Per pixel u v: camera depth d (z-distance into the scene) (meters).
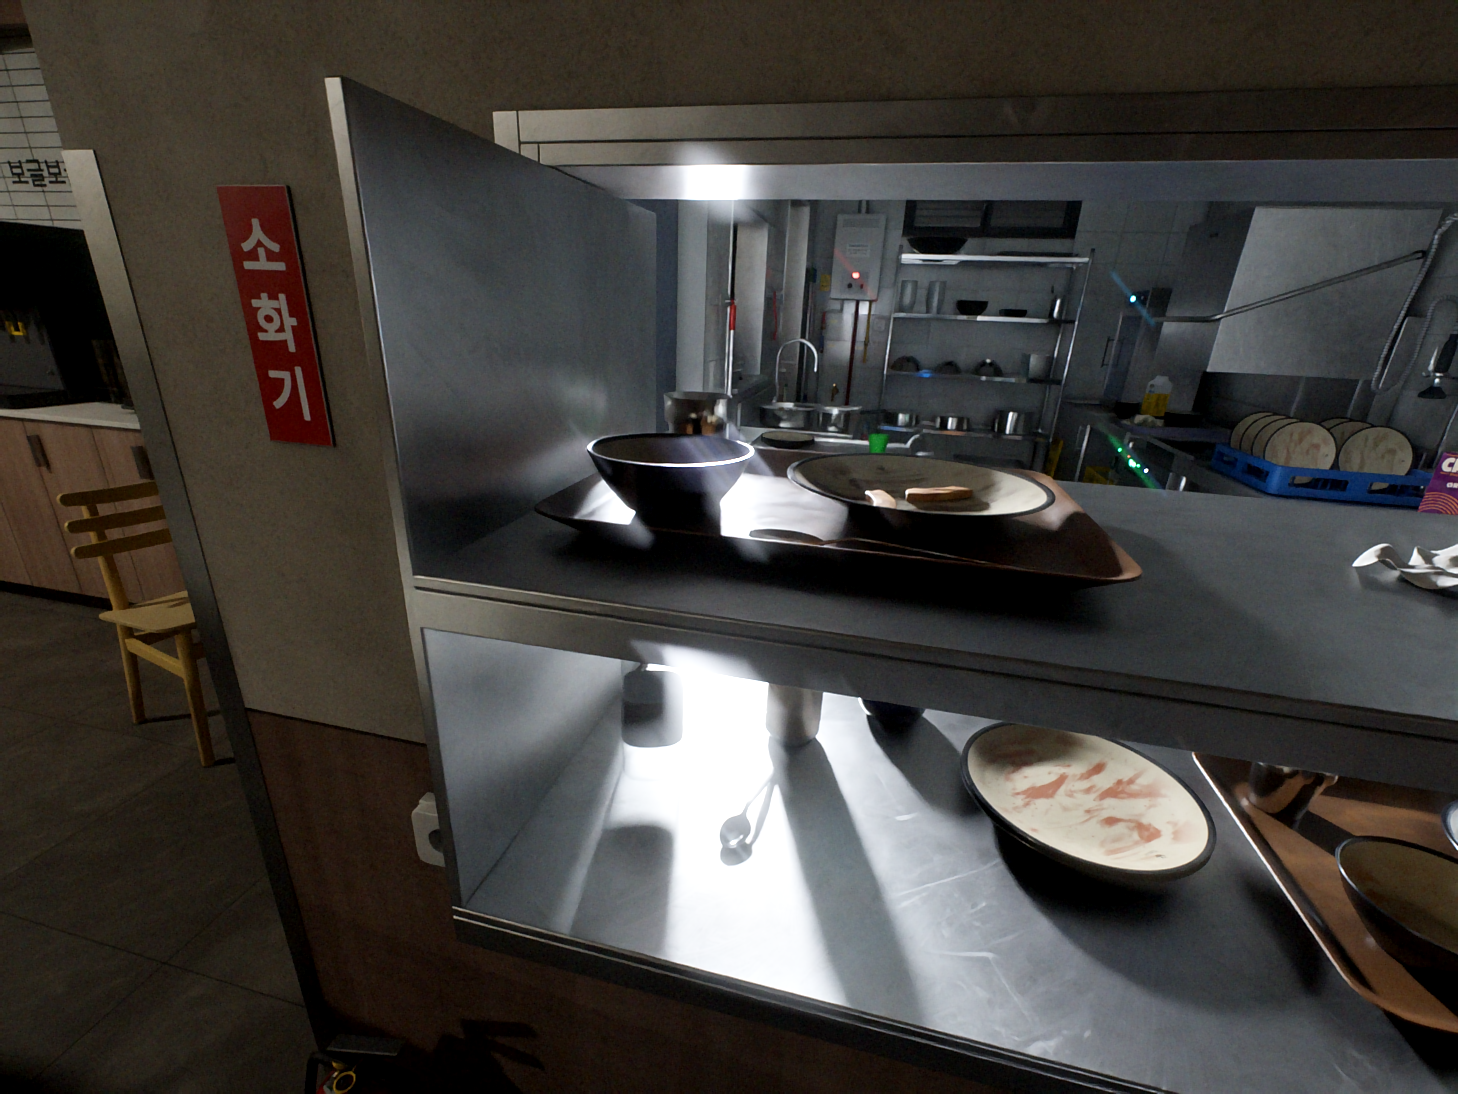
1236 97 0.423
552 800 0.666
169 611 2.051
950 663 0.363
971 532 0.538
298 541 0.751
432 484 0.438
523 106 0.533
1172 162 0.443
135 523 2.115
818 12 0.465
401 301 0.390
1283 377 3.371
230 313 0.667
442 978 0.983
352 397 0.667
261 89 0.579
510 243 0.491
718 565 0.467
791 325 4.893
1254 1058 0.455
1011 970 0.510
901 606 0.413
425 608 0.439
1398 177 0.459
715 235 2.387
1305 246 2.511
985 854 0.620
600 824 0.637
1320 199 0.543
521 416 0.536
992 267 4.855
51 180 2.961
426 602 0.437
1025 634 0.382
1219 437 3.457
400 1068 0.879
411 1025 1.048
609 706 0.820
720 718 0.811
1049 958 0.521
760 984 0.492
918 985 0.496
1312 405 2.995
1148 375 4.096
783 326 4.909
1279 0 0.407
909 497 0.596
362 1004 1.061
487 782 0.555
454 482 0.461
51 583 2.957
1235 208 4.084
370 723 0.828
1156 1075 0.442
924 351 5.164
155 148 0.623
